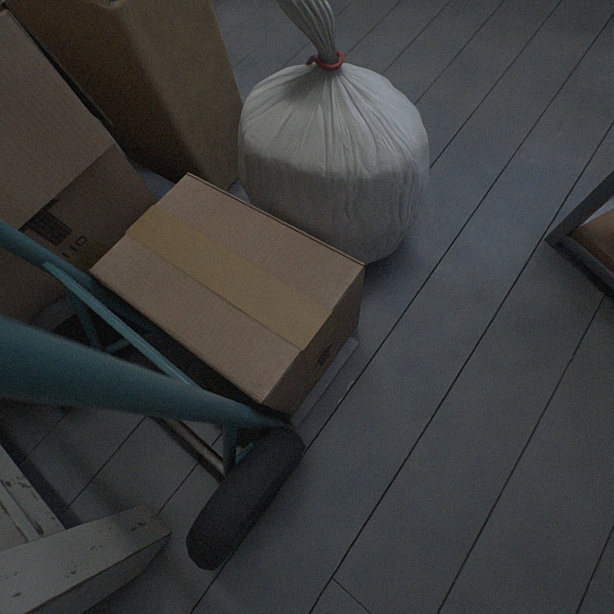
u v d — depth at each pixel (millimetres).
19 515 380
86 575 362
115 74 552
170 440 595
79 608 384
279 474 400
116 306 524
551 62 834
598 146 725
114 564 401
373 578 481
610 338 565
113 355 626
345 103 425
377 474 532
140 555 461
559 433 521
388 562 486
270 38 1028
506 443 525
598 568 454
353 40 971
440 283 644
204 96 614
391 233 537
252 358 389
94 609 510
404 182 466
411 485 520
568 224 588
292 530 517
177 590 506
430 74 873
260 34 1043
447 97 833
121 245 481
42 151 407
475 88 833
